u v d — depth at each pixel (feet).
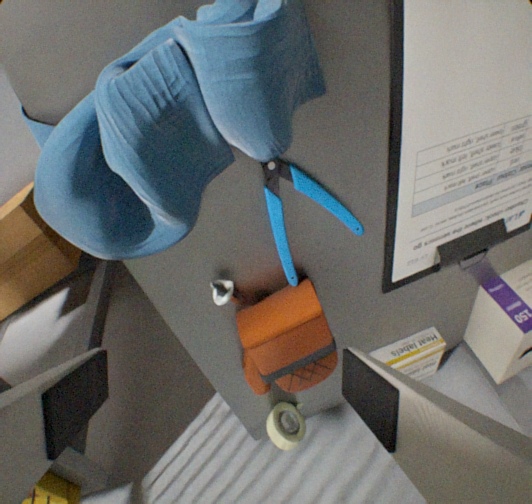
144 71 0.476
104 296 2.428
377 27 0.641
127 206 0.707
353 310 1.181
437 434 0.172
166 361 2.242
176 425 1.878
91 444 1.945
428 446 0.179
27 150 2.314
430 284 1.219
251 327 0.934
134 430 1.933
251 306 0.996
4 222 2.109
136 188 0.593
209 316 1.005
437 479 0.168
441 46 0.683
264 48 0.448
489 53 0.716
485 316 1.345
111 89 0.468
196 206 0.722
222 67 0.457
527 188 1.042
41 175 0.569
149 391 2.107
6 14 0.449
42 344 2.821
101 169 0.635
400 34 0.651
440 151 0.855
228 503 1.499
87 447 1.937
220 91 0.486
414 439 0.195
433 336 1.375
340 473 1.448
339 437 1.563
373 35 0.650
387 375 0.237
